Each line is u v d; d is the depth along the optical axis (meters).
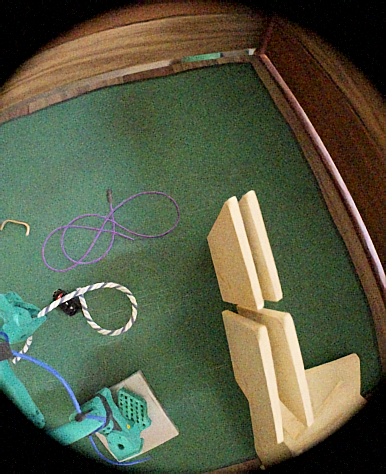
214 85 0.581
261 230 0.260
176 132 0.535
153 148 0.521
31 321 0.285
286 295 0.449
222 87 0.581
